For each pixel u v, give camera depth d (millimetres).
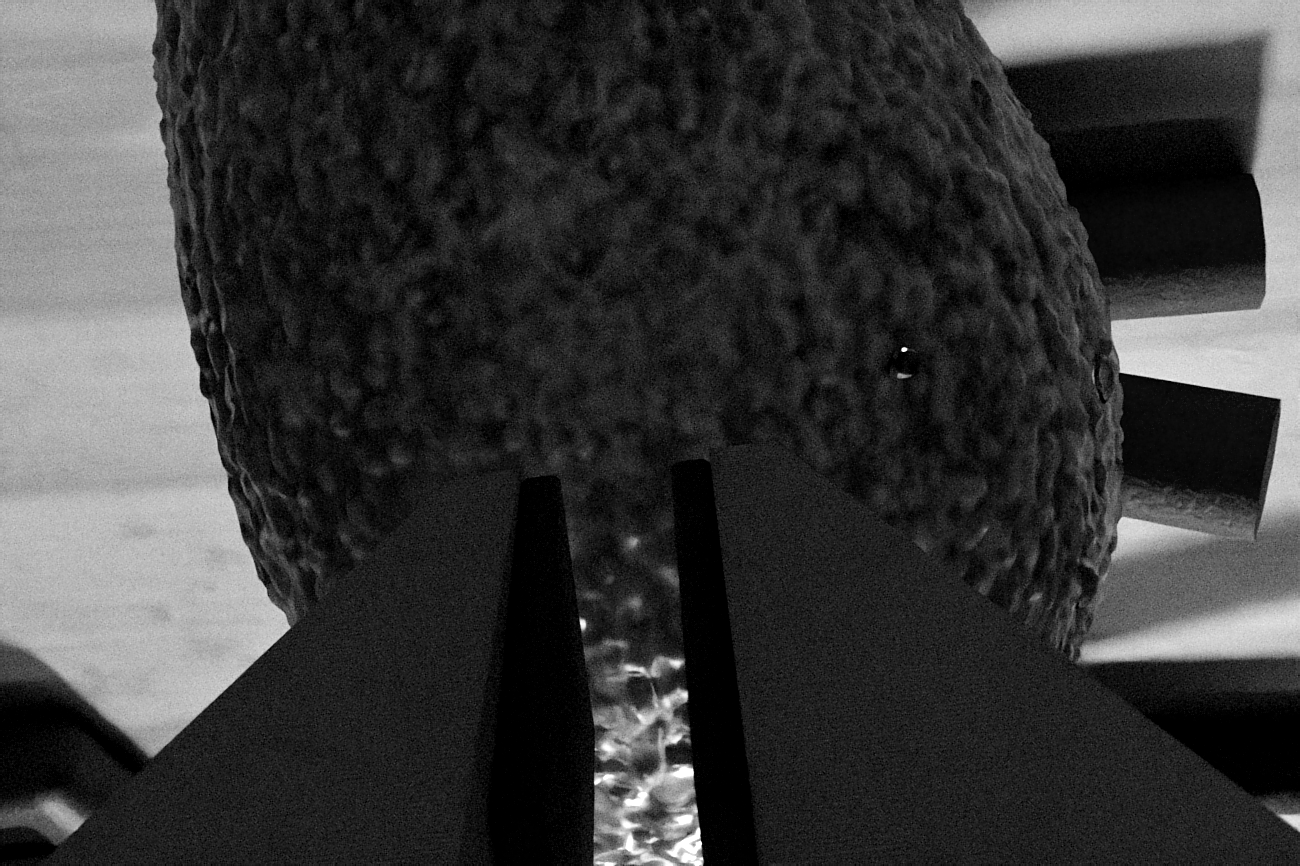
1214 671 298
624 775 146
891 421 138
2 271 236
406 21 135
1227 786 66
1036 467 146
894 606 83
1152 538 272
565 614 99
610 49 133
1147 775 67
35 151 221
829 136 137
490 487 104
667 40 134
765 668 79
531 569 96
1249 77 207
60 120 217
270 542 154
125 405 256
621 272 133
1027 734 71
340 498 144
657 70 134
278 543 153
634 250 133
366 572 94
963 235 142
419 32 135
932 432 140
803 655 80
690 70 134
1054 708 73
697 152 133
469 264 134
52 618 296
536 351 134
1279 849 62
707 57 135
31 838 316
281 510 150
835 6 140
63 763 309
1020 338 145
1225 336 239
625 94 133
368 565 95
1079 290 153
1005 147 148
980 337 142
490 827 77
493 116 134
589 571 138
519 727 82
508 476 105
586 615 139
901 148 140
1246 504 194
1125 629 290
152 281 237
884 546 90
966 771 69
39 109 216
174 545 280
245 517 158
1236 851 62
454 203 134
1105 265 212
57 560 284
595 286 133
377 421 139
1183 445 196
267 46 140
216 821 72
